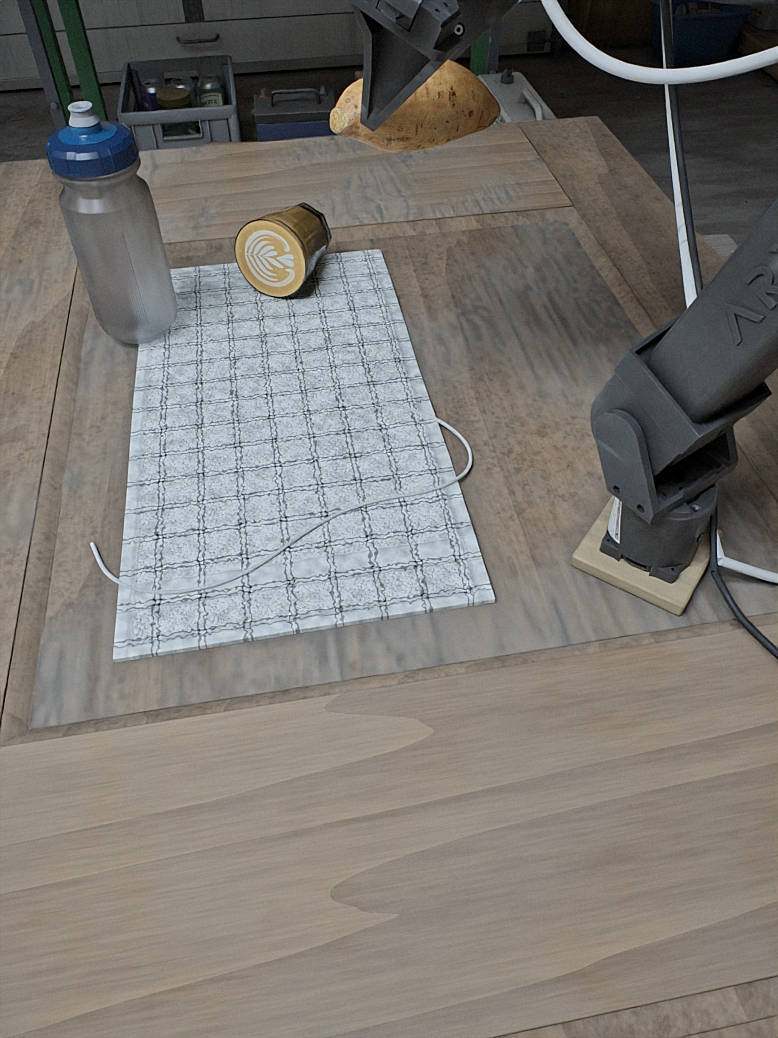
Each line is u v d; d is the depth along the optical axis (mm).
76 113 600
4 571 550
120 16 2944
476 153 990
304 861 419
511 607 540
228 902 405
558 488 615
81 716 487
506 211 891
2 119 2897
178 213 891
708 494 511
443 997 377
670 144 511
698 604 541
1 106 2979
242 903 405
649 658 501
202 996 377
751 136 2769
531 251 852
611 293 797
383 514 591
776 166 2612
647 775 450
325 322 757
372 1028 368
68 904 405
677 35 3104
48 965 386
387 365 712
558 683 490
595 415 499
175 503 600
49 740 466
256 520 588
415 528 582
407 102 483
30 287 790
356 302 779
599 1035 370
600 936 394
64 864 418
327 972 384
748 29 3227
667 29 475
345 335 743
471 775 450
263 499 602
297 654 516
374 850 423
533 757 457
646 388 451
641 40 3377
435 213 887
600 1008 373
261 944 392
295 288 769
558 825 431
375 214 887
